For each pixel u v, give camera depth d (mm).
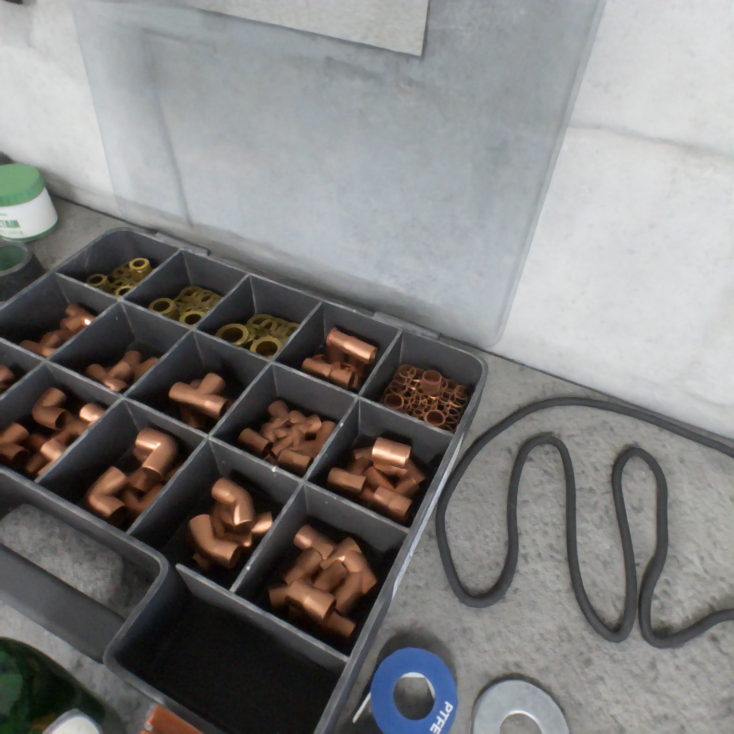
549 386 507
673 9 304
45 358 438
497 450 458
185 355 467
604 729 330
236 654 345
